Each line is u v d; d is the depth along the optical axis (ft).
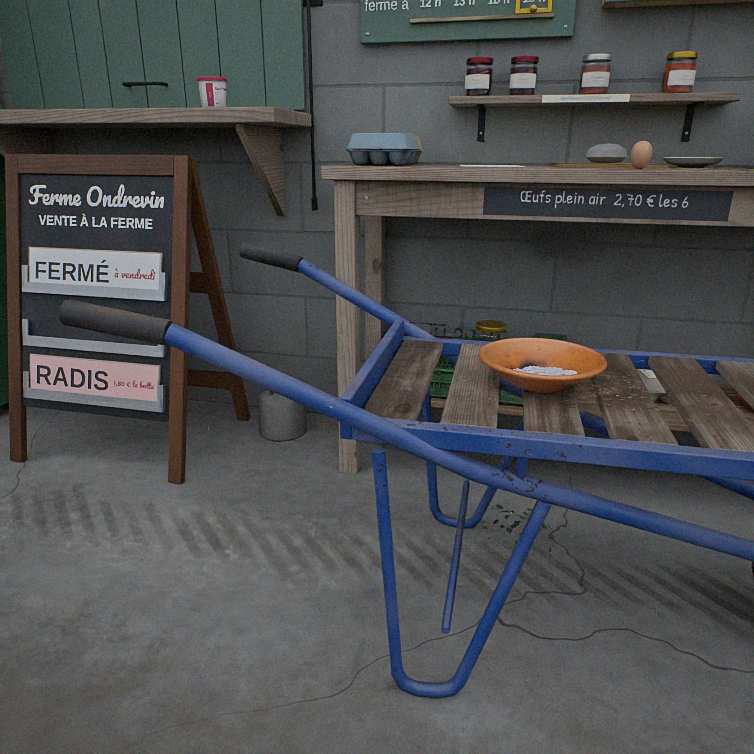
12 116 5.136
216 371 6.145
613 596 3.885
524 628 3.618
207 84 4.843
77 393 5.244
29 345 5.301
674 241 5.177
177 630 3.585
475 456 5.676
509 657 3.408
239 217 6.015
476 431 2.673
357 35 5.189
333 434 6.101
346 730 2.970
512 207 4.287
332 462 5.548
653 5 4.608
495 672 3.309
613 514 2.796
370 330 5.849
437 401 4.939
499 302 5.709
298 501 4.922
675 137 4.907
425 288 5.828
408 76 5.209
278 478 5.269
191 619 3.670
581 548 4.358
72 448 5.777
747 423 2.763
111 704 3.102
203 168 5.924
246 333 6.454
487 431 2.673
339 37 5.228
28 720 3.012
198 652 3.428
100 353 5.201
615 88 4.884
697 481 5.265
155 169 4.870
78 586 3.943
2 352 6.352
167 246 4.949
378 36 5.087
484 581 4.014
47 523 4.609
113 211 5.025
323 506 4.855
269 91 5.439
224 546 4.353
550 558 4.247
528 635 3.565
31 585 3.949
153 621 3.653
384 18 5.029
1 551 4.283
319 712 3.065
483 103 4.841
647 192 4.055
